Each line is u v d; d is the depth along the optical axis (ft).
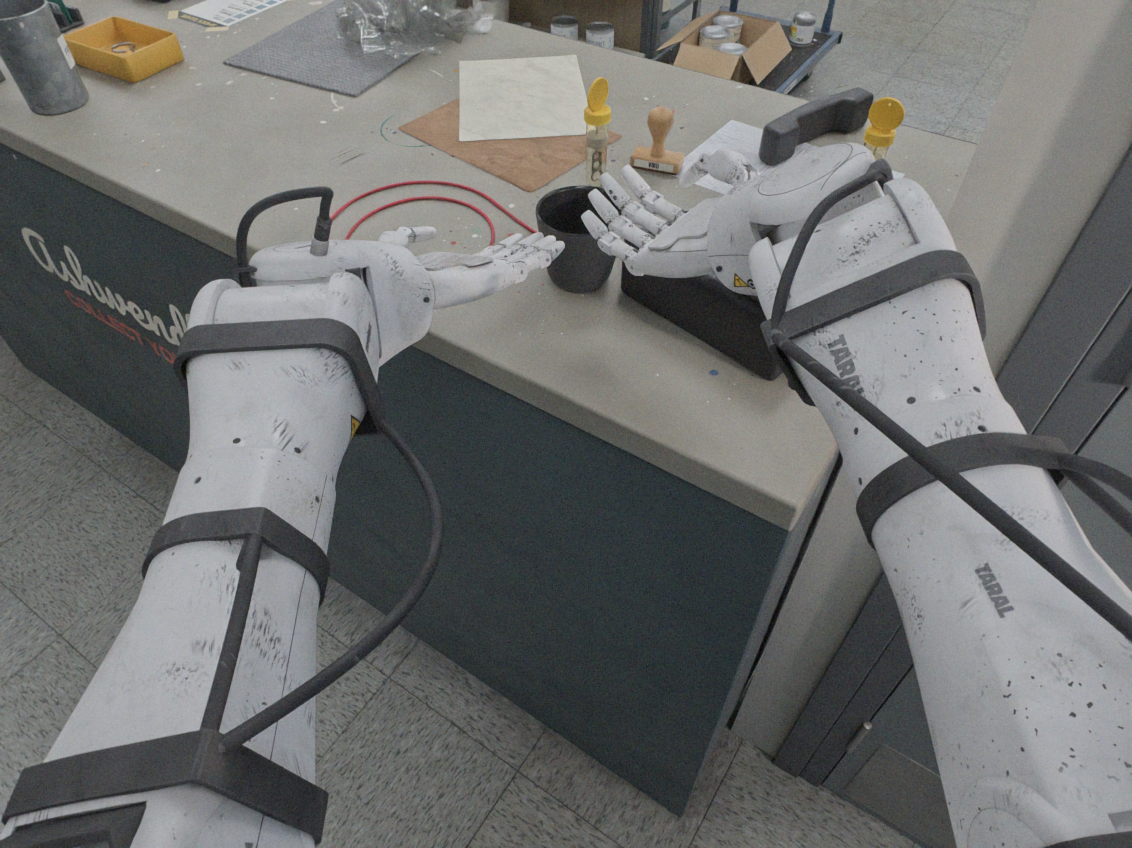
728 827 4.219
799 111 3.130
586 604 3.207
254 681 1.021
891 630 3.048
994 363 2.121
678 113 3.456
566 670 3.825
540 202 2.493
